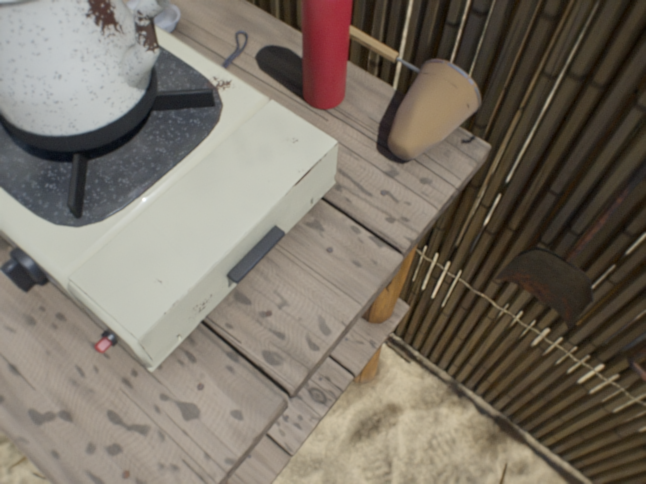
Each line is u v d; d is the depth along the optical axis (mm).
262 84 725
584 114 648
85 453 506
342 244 615
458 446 1310
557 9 587
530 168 759
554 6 584
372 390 1373
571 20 582
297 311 576
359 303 582
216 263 503
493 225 885
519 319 1027
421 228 628
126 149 560
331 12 584
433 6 679
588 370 990
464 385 1377
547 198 772
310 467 1283
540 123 700
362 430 1323
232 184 542
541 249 722
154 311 477
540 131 702
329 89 677
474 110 663
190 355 552
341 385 1007
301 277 595
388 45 772
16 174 541
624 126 626
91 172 545
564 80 635
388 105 713
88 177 542
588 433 1139
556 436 1239
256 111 595
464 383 1380
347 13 598
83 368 543
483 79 713
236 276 530
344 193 647
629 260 753
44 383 535
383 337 1052
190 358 550
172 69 612
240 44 759
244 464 939
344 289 589
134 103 518
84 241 510
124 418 521
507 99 705
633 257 745
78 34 448
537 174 759
